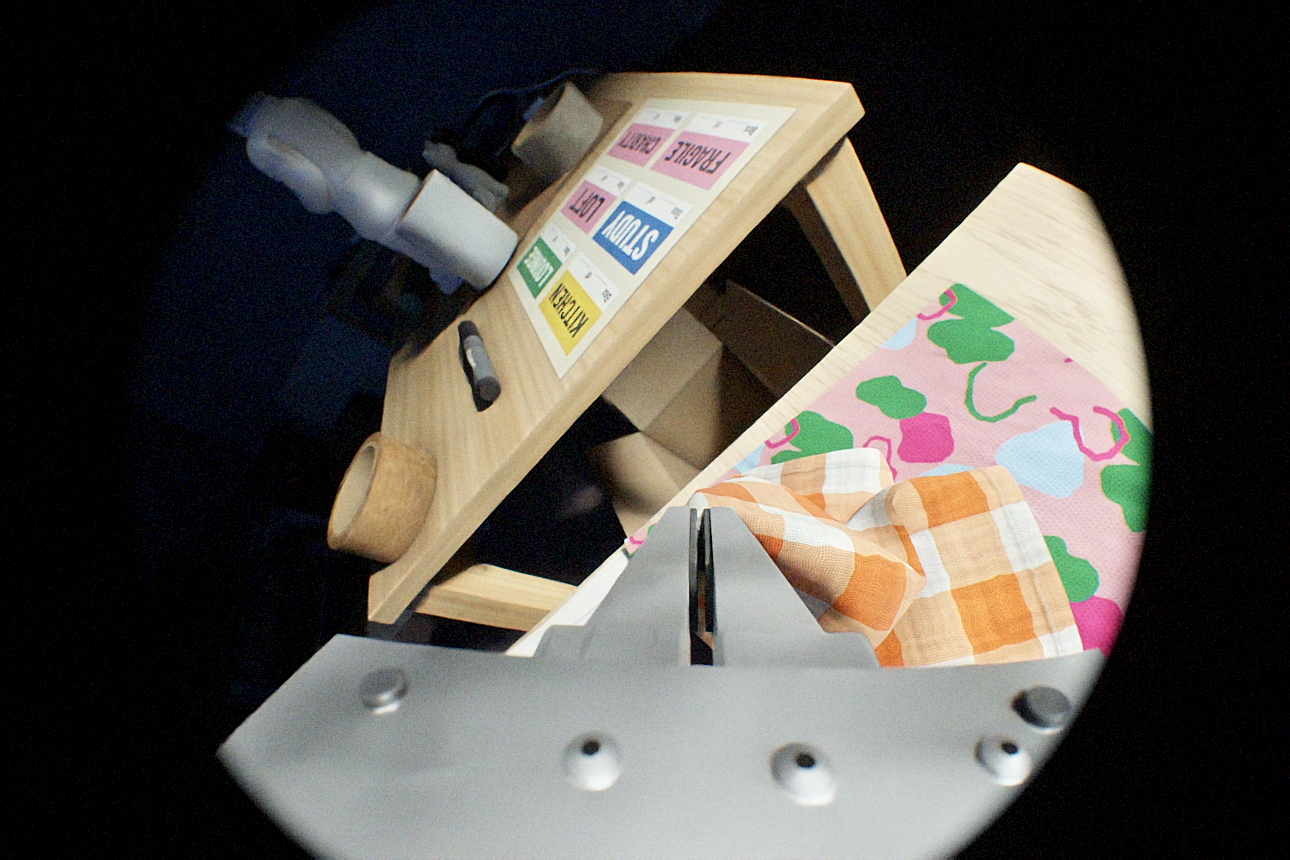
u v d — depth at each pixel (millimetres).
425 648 61
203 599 2056
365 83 2065
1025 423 178
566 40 2266
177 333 2413
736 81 298
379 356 2977
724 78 312
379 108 2169
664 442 979
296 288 2574
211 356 2594
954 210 910
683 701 50
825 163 253
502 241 437
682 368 901
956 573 169
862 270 315
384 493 325
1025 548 161
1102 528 145
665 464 870
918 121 1063
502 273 456
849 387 243
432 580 372
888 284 333
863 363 242
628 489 808
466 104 2312
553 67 2336
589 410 1535
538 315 351
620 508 775
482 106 660
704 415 977
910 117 1086
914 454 207
